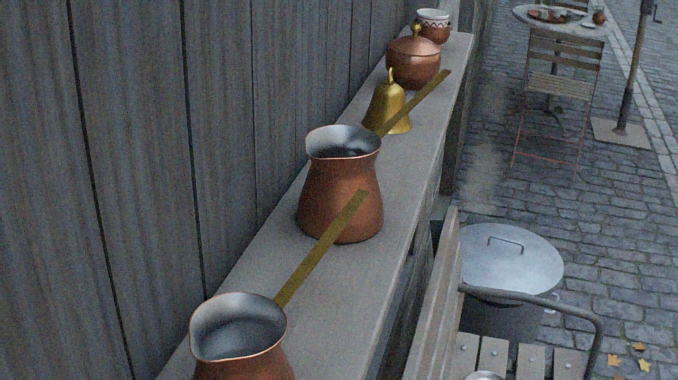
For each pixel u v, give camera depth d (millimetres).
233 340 461
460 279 1631
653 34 6645
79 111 343
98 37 347
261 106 623
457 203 3216
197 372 420
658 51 6027
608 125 4159
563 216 3136
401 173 761
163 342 496
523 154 3556
